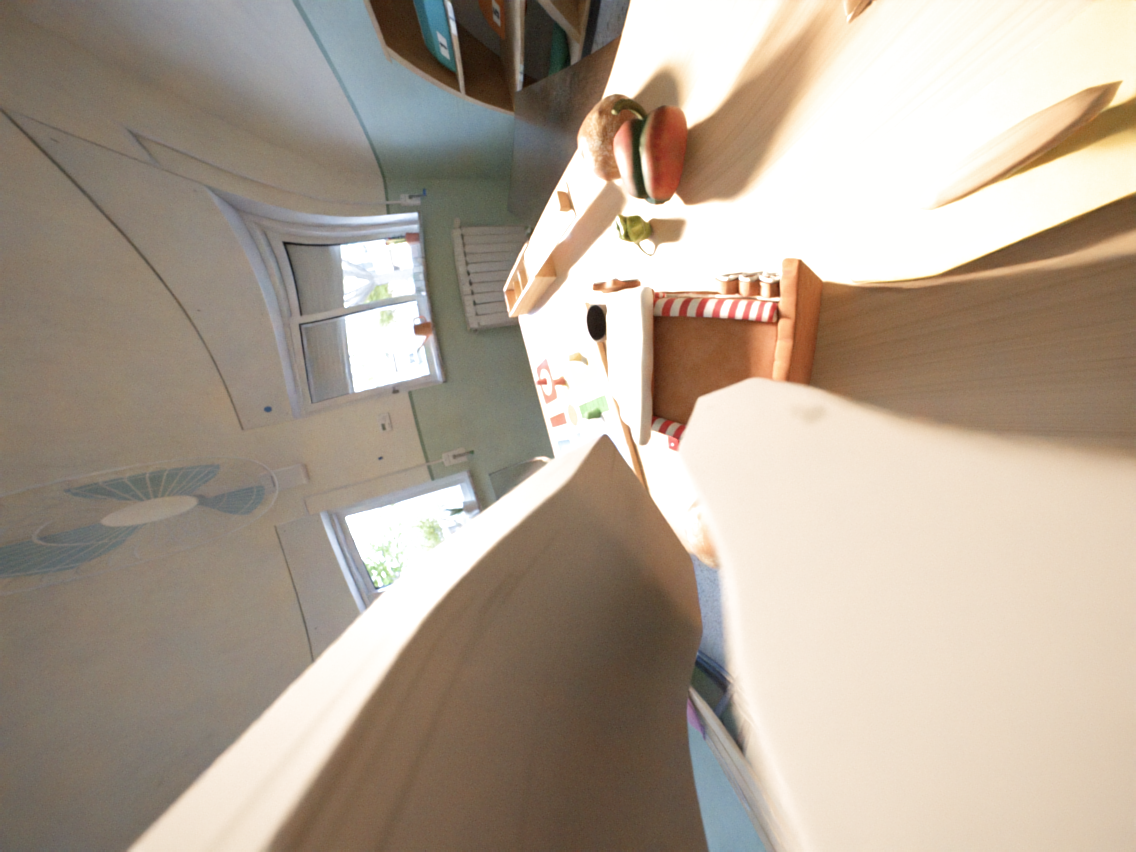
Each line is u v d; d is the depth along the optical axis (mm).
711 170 206
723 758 961
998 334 116
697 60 190
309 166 1372
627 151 206
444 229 1747
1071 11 109
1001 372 117
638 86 238
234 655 1111
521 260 577
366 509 1517
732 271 231
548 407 743
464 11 1053
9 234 1056
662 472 405
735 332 133
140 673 1050
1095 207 101
